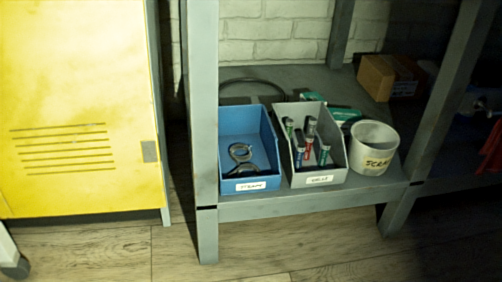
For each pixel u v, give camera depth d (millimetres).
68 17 565
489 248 954
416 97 1133
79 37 590
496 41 1386
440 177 854
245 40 1194
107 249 892
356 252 936
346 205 849
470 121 1052
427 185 870
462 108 717
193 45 531
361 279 872
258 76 1179
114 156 762
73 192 801
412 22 1264
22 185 760
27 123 669
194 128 624
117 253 886
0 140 678
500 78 1264
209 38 529
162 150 877
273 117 897
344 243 957
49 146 712
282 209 811
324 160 835
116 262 865
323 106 901
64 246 884
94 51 612
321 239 965
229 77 1162
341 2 1111
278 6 1141
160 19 1094
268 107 1041
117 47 617
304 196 790
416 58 1366
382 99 1105
